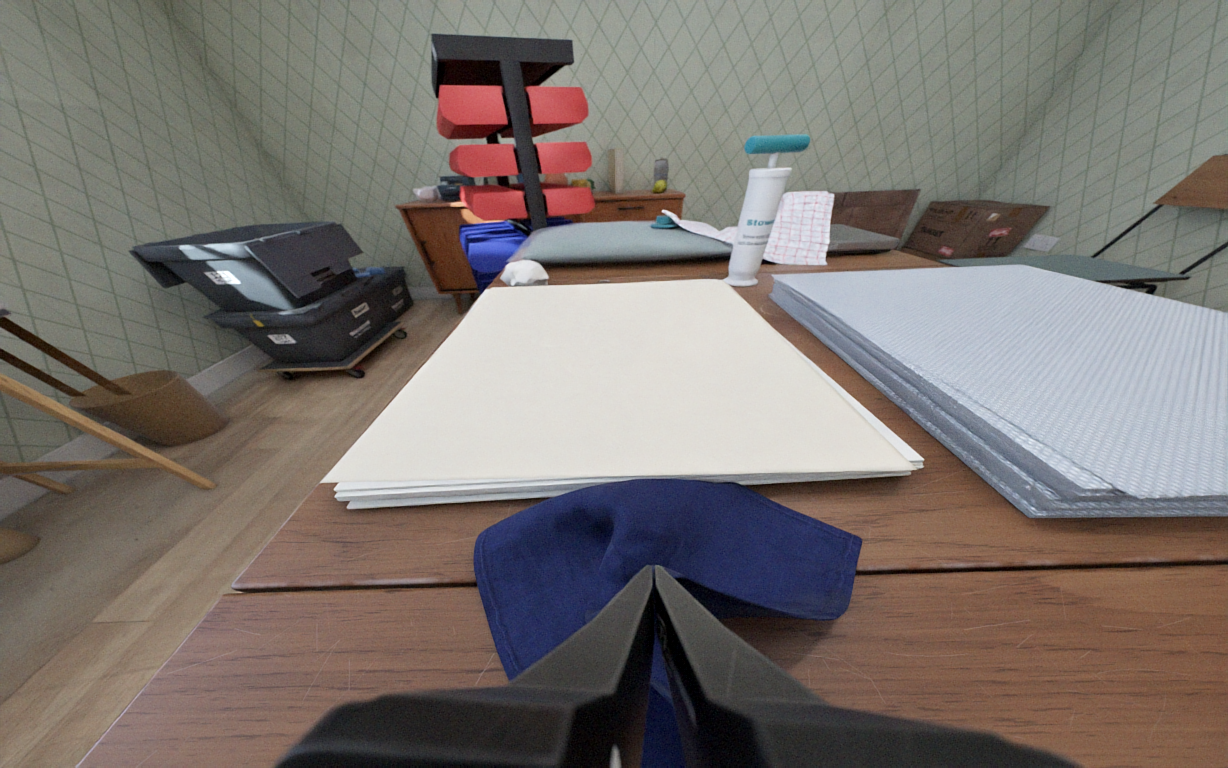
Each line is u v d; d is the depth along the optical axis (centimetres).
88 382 125.7
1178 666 15.9
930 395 29.2
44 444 115.1
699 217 229.8
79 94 127.7
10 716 66.7
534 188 113.7
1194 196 136.5
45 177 118.6
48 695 69.2
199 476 109.7
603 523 21.7
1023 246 202.6
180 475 106.1
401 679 16.5
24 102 115.2
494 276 161.9
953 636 17.2
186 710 15.8
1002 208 187.6
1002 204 198.3
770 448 25.2
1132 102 158.5
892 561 20.4
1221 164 131.5
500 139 195.6
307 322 142.6
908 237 242.8
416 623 18.5
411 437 27.6
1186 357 30.5
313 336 150.2
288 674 16.8
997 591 18.9
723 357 36.9
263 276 128.9
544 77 117.2
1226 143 135.5
